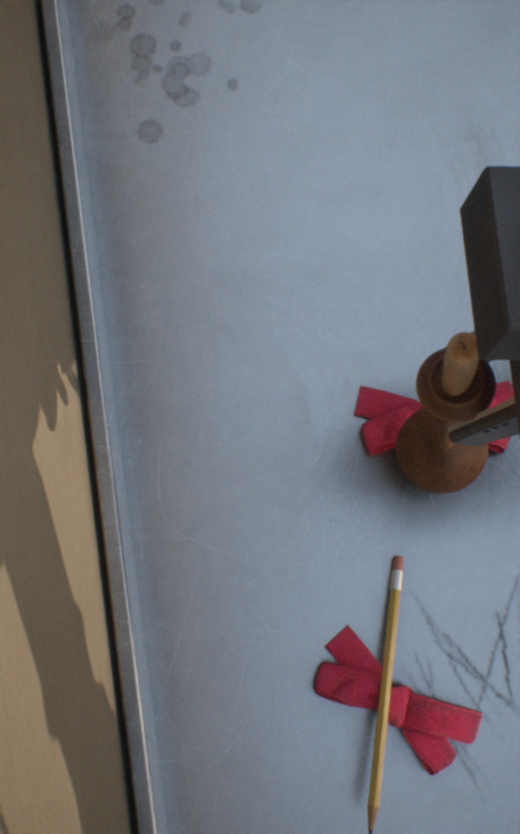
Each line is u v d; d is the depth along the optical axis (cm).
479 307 36.1
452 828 62.0
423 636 64.0
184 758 62.7
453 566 64.8
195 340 67.4
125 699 57.5
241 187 69.3
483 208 35.5
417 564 64.8
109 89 70.6
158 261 68.4
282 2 71.8
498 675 63.6
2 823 30.9
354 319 67.7
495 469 65.9
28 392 44.8
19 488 40.1
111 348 67.3
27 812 34.1
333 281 68.1
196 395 66.7
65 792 40.7
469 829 62.0
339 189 69.3
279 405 66.6
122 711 60.0
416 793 62.3
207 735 62.9
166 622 64.1
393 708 61.3
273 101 70.4
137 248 68.5
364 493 65.6
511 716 63.2
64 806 40.1
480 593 64.5
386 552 64.9
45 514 44.7
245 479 65.7
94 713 50.2
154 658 63.7
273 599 64.4
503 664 63.7
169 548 65.0
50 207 59.6
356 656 63.1
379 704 61.0
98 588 57.4
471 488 65.7
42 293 52.4
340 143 69.9
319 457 66.0
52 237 58.7
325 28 71.4
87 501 57.9
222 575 64.7
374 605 64.3
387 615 63.3
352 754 62.7
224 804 62.2
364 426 65.2
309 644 63.9
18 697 35.1
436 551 65.0
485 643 63.9
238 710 63.2
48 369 50.9
